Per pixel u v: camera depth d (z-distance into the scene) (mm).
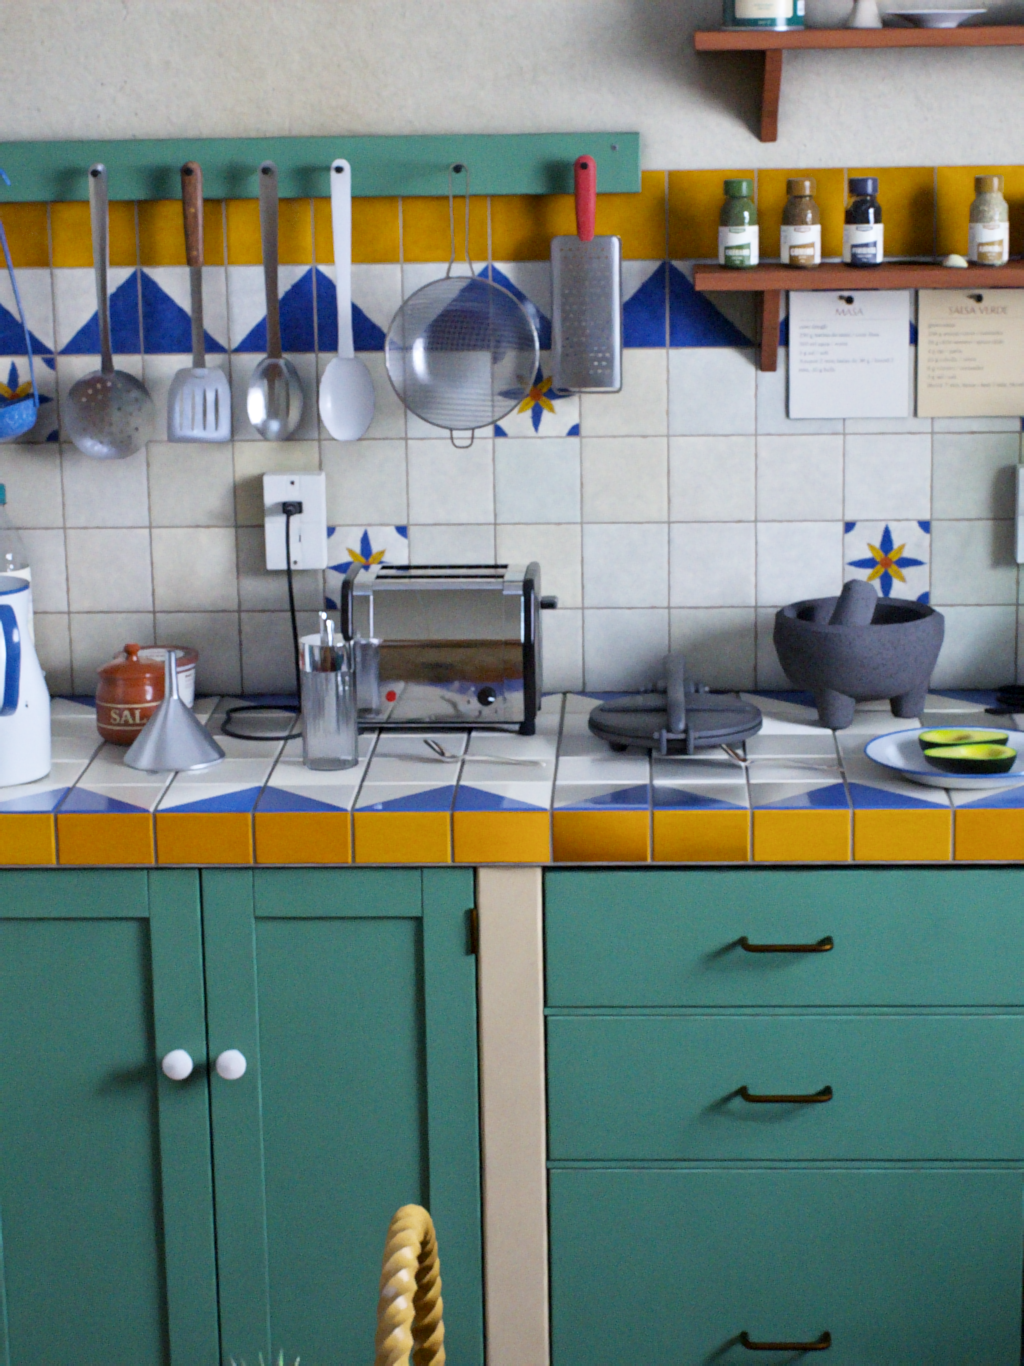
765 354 3602
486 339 3605
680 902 3234
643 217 3595
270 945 3273
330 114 3586
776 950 3206
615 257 3566
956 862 3201
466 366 3644
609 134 3557
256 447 3677
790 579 3685
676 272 3607
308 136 3593
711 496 3666
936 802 3201
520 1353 3359
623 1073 3280
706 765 3370
